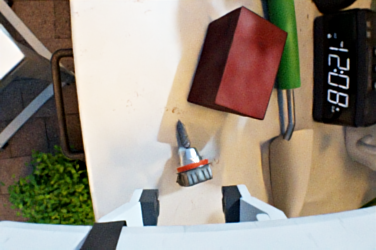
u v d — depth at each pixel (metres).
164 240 0.077
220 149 0.221
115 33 0.167
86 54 0.162
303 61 0.247
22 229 0.083
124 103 0.178
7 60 0.236
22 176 0.876
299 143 0.255
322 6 0.237
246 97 0.161
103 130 0.175
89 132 0.171
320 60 0.244
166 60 0.186
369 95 0.214
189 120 0.203
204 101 0.165
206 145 0.214
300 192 0.270
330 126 0.284
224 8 0.199
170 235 0.080
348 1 0.213
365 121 0.218
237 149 0.229
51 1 0.820
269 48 0.162
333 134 0.290
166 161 0.200
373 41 0.204
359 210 0.083
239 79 0.156
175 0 0.181
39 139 0.884
